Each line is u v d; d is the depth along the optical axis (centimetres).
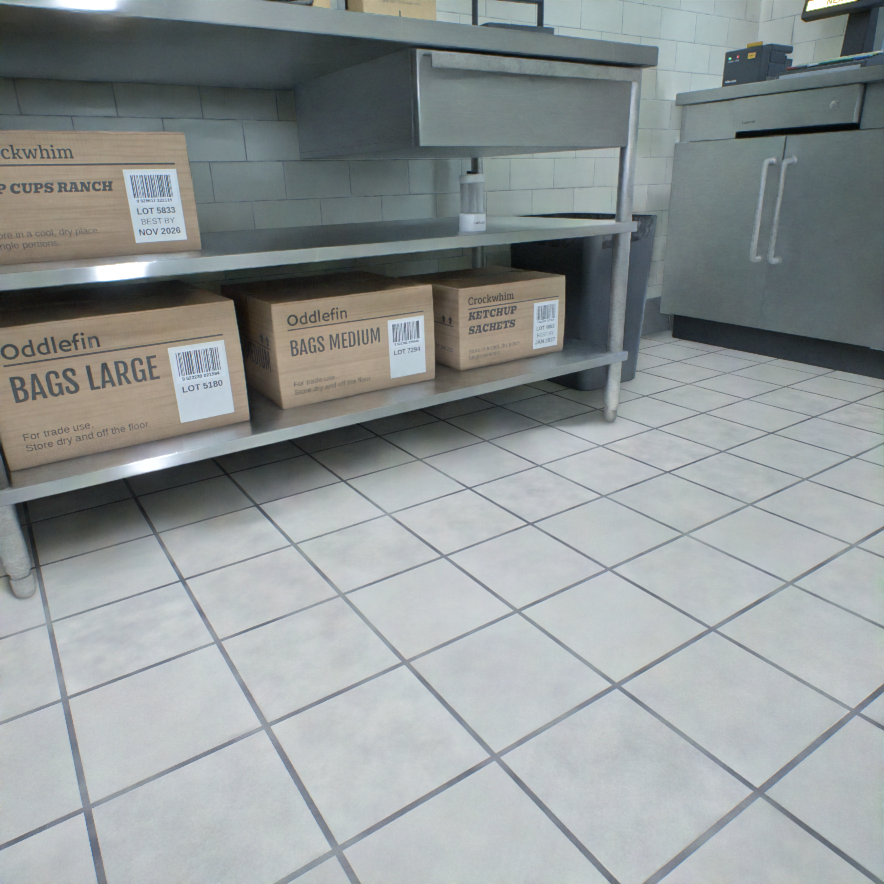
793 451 163.2
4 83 146.1
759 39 274.4
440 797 74.5
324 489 150.3
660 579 113.3
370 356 147.7
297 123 170.7
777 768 76.8
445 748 80.9
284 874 66.7
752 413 189.6
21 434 112.2
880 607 104.4
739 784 75.0
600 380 214.1
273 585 114.9
